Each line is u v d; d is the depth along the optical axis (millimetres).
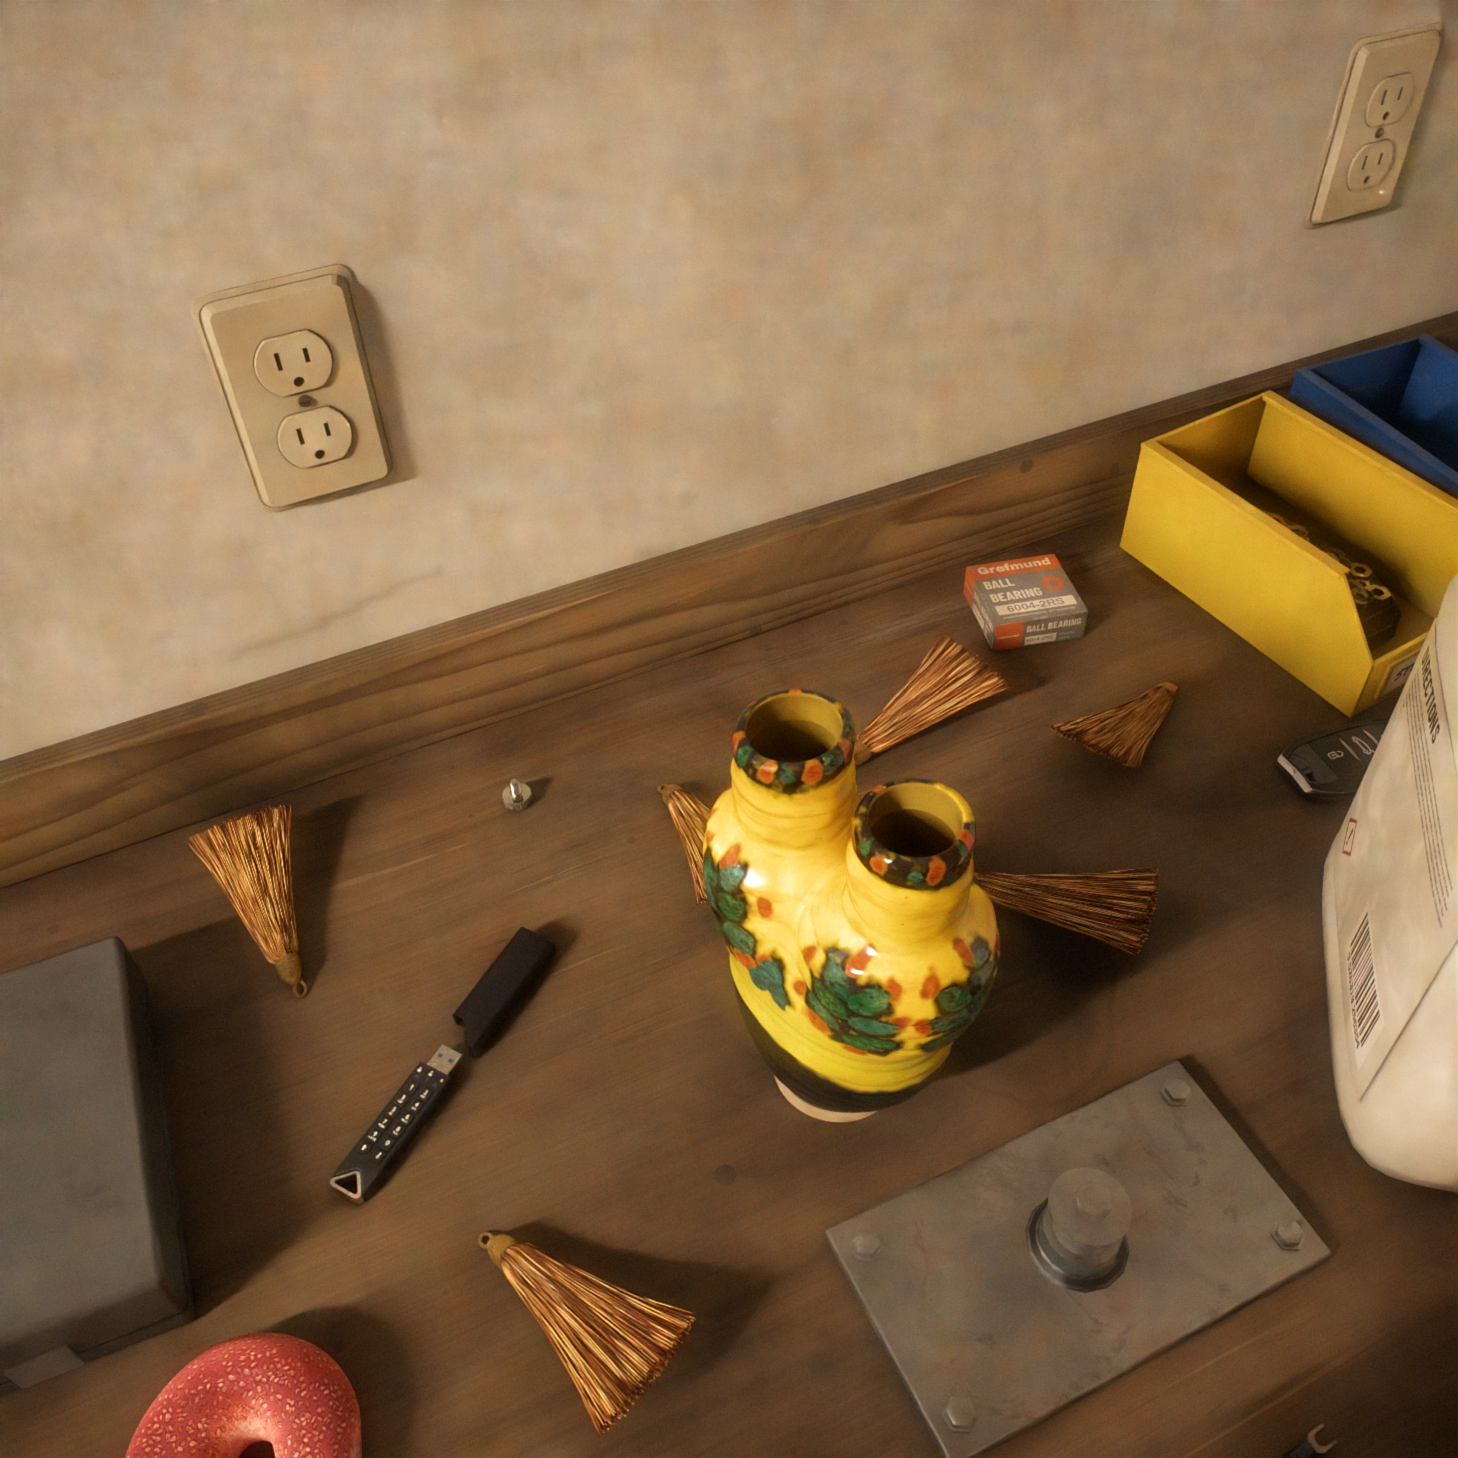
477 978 646
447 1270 545
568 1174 573
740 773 483
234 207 549
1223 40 709
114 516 613
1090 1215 506
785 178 650
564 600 737
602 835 708
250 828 680
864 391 759
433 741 758
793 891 501
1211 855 686
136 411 586
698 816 694
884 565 826
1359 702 746
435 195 582
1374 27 747
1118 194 746
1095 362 824
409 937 664
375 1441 499
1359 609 791
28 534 600
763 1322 526
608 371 678
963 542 844
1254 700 765
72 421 577
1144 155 736
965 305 750
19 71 485
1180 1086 579
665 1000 634
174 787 699
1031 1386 499
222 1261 550
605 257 636
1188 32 696
